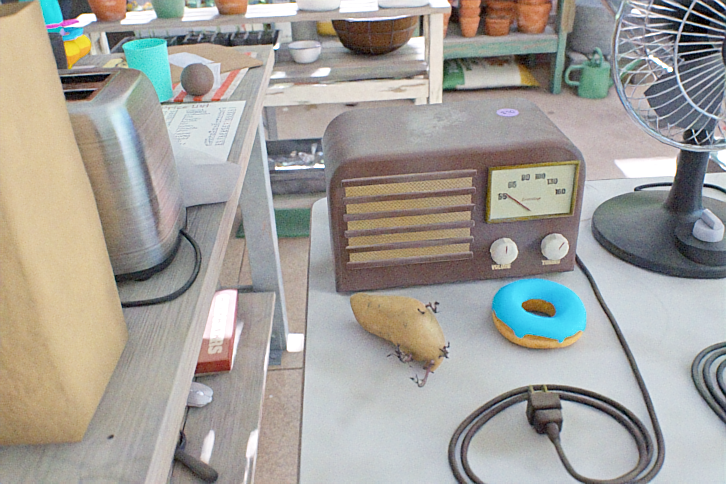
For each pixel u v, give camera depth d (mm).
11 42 458
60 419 515
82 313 549
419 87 2043
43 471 504
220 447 1304
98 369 569
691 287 773
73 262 538
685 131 802
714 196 961
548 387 636
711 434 584
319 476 564
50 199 507
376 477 560
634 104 3450
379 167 706
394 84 2035
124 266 703
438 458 575
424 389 648
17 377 494
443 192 722
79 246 548
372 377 666
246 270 2246
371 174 709
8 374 493
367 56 2211
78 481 495
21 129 471
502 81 3703
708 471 551
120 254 696
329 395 646
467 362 679
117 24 1903
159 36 2337
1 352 483
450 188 725
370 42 2122
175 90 1293
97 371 567
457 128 750
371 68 2087
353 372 673
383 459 576
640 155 2904
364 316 699
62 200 523
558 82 3606
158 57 1198
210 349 1497
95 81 732
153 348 624
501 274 787
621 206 897
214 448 1302
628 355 670
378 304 694
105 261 592
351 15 1918
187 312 671
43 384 497
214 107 1202
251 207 1657
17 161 461
